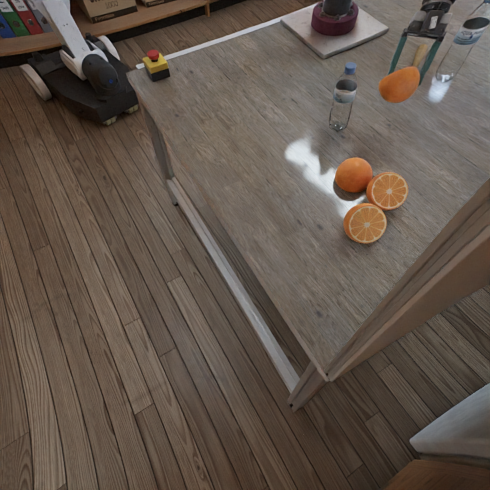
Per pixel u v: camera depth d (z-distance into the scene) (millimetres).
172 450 1319
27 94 2457
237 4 3067
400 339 1515
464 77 1233
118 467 1300
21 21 2551
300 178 1017
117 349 1518
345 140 1095
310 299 817
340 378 1436
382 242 896
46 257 1771
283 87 1243
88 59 2059
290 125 1138
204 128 1140
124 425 1366
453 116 1137
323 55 1312
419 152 1060
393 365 1460
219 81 1270
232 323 1566
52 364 1494
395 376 1437
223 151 1083
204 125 1148
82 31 2662
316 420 1359
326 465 1286
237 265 1722
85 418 1384
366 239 858
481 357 1477
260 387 1424
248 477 1272
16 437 1370
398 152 1062
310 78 1266
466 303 1597
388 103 1182
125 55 2702
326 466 1285
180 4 2863
